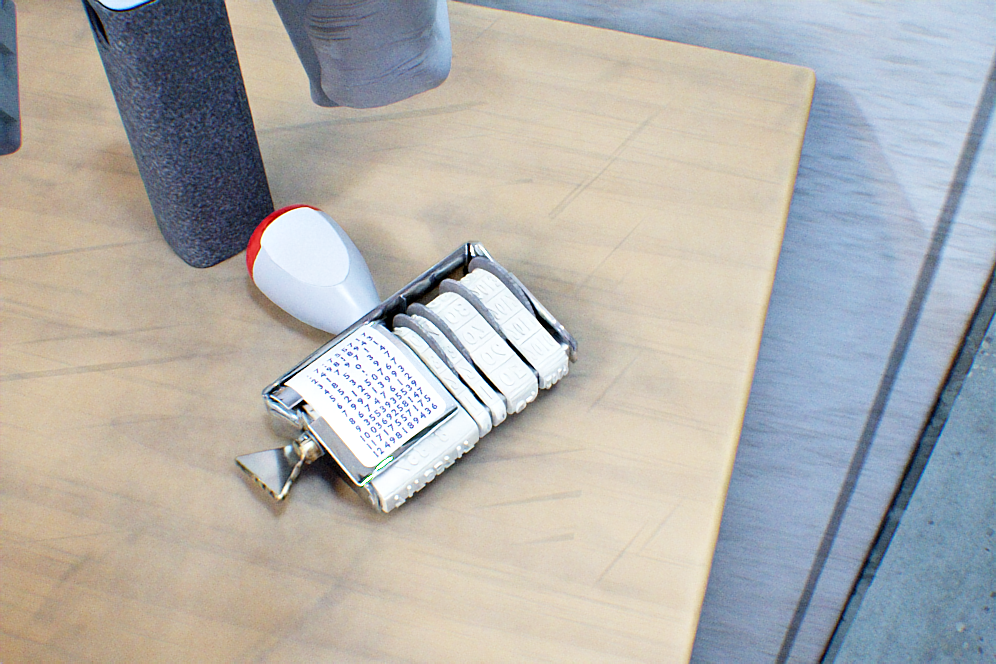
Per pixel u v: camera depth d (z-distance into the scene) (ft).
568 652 1.013
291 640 1.022
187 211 1.146
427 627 1.026
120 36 0.985
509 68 1.333
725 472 1.093
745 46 1.389
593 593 1.038
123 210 1.248
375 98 0.419
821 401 1.849
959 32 1.298
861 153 1.463
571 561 1.053
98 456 1.110
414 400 1.052
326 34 0.371
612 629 1.022
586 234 1.222
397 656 1.014
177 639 1.024
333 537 1.068
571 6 1.411
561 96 1.311
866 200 1.518
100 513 1.082
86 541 1.069
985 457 3.896
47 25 1.381
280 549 1.063
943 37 1.308
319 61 0.397
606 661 1.009
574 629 1.023
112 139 1.295
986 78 1.333
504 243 1.218
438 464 1.050
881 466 1.936
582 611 1.031
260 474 1.053
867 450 1.913
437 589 1.043
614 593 1.038
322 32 0.371
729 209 1.234
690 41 1.404
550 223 1.229
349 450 1.030
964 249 1.536
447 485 1.090
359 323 1.099
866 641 3.607
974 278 1.570
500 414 1.070
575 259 1.207
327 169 1.268
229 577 1.050
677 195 1.244
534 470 1.096
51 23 1.383
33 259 1.220
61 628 1.029
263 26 1.372
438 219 1.234
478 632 1.023
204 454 1.109
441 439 1.049
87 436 1.120
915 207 1.505
